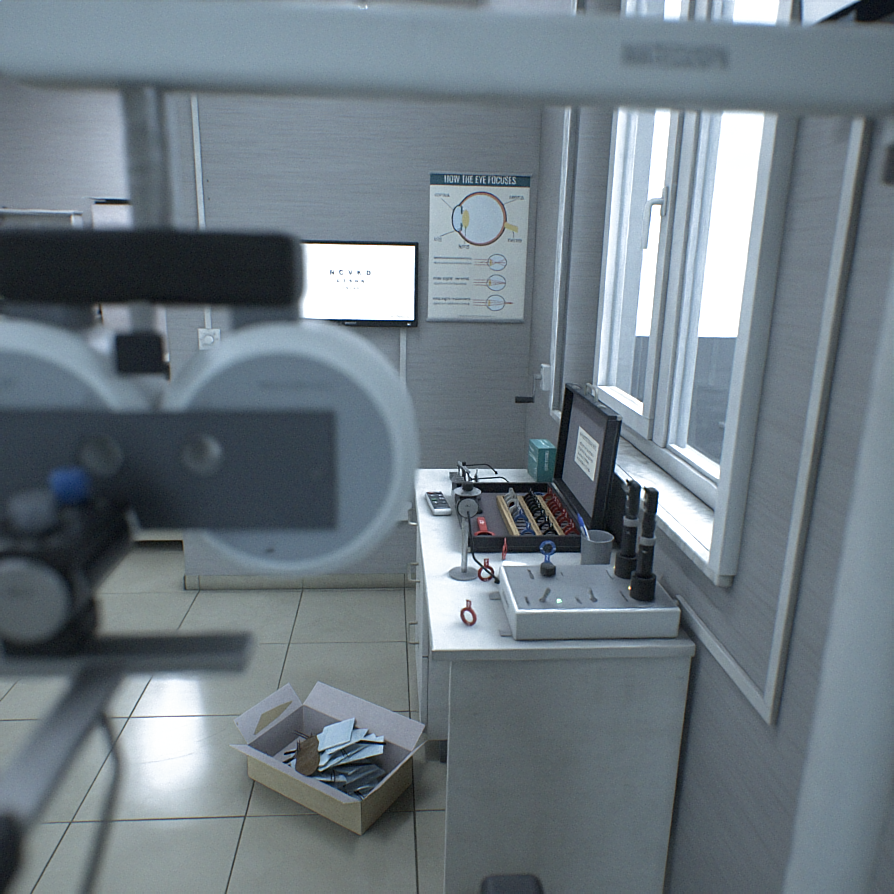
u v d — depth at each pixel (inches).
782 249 44.31
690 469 67.68
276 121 111.79
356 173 114.49
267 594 129.50
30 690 100.33
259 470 19.00
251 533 19.57
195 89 18.15
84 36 17.05
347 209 115.79
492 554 70.88
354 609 124.78
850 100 18.67
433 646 54.23
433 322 121.31
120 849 74.33
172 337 119.12
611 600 56.46
